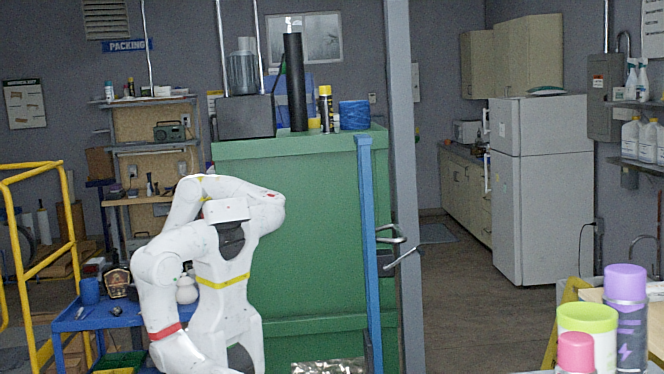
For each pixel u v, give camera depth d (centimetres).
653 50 404.2
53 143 747.1
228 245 180.8
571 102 484.4
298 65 328.1
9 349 270.7
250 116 307.9
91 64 734.5
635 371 97.9
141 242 545.7
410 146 299.8
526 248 502.1
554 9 552.4
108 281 278.0
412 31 749.4
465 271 564.4
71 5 722.3
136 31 731.2
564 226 500.9
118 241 534.8
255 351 193.5
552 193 495.8
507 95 587.1
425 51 754.2
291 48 326.2
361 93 758.2
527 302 481.1
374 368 274.8
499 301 487.1
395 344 333.3
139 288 167.0
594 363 83.8
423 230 715.2
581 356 82.8
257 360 194.5
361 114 321.3
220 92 748.2
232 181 202.0
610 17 456.5
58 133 745.5
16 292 594.1
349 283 327.0
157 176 573.4
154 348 171.8
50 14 722.6
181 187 204.4
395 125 297.7
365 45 748.9
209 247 174.0
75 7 722.9
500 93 619.1
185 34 734.9
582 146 490.8
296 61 327.5
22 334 290.3
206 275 180.6
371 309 270.2
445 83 762.0
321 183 317.3
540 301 481.3
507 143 499.2
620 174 445.7
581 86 511.6
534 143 488.2
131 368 284.1
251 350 193.7
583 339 83.7
